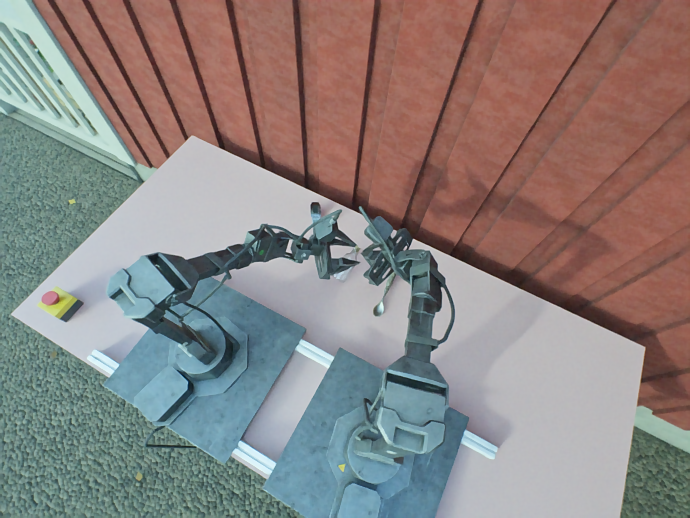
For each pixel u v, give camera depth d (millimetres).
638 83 652
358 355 1048
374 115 1014
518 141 850
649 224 860
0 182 2207
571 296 1198
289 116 1152
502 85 766
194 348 821
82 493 1531
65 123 2185
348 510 805
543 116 797
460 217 1149
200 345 828
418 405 542
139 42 1211
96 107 1696
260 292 1120
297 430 921
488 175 968
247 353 995
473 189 1032
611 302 1131
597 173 821
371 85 941
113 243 1172
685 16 556
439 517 883
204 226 1215
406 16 748
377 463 823
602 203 897
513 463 942
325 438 915
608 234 937
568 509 902
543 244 1099
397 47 809
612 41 637
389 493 861
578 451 961
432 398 548
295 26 894
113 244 1170
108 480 1556
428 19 732
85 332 1042
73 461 1581
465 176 1008
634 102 678
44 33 1401
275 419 963
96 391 1710
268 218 1241
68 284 1104
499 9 679
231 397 948
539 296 1279
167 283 603
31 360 1759
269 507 1539
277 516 1526
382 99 960
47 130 2403
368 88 953
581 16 615
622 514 1585
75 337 1034
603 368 1063
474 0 669
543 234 1042
